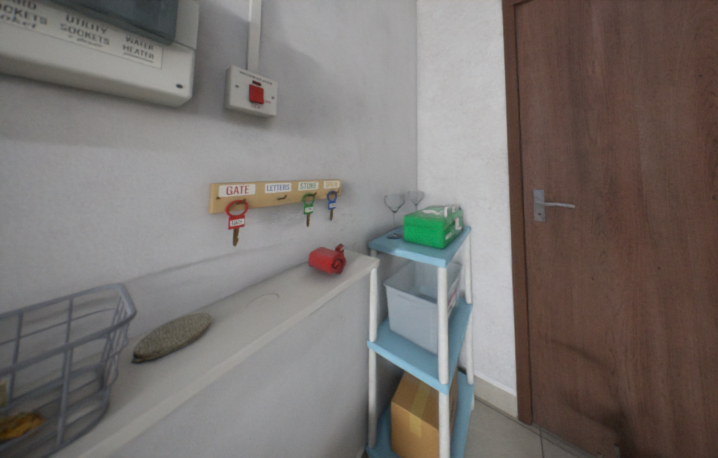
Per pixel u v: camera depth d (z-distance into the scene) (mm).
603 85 777
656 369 665
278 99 480
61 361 241
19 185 224
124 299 229
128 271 285
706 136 640
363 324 721
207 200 362
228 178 390
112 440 178
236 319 319
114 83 241
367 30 801
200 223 353
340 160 650
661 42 703
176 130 331
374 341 707
